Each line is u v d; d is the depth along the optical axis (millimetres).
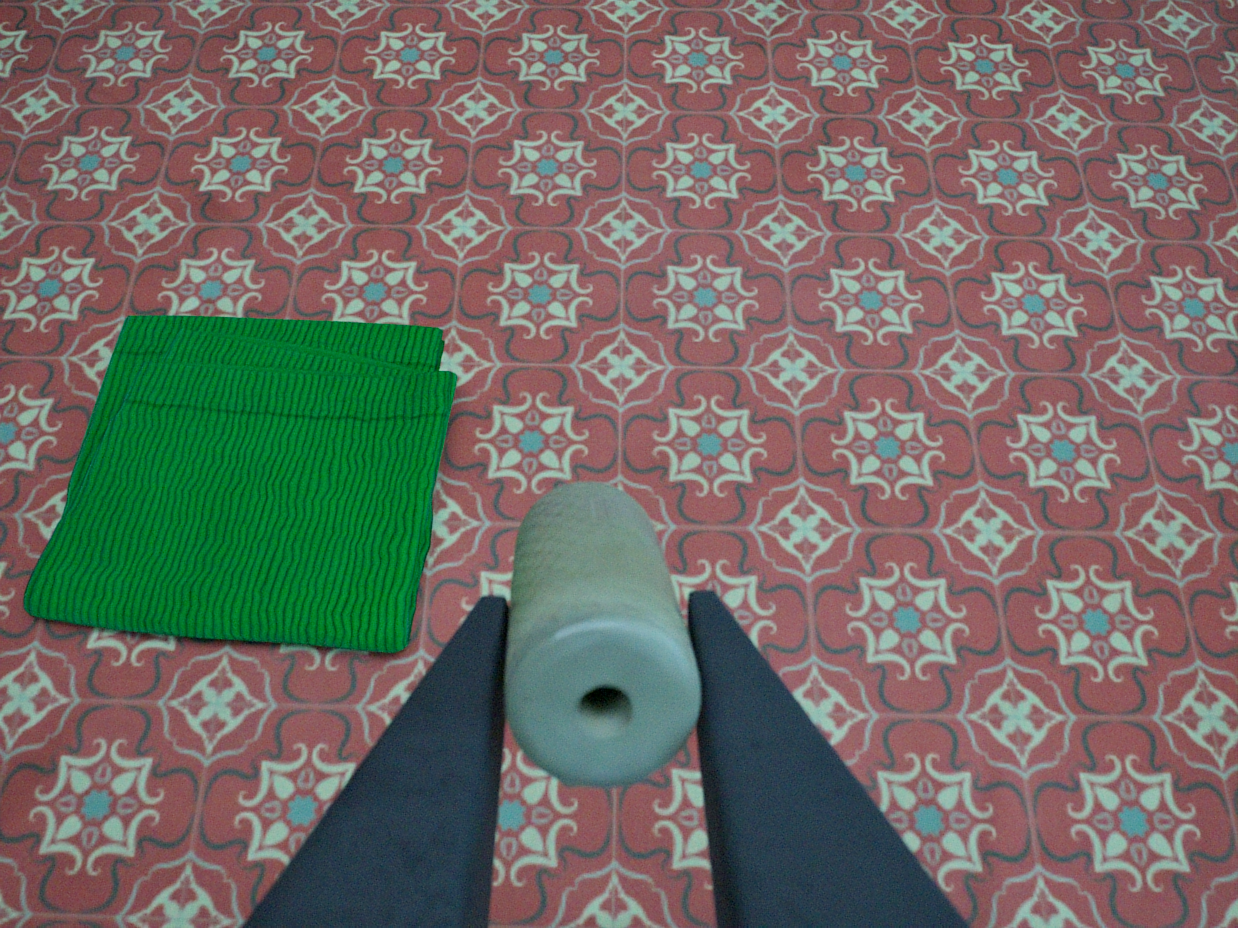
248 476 422
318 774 383
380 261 487
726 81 541
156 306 475
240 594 395
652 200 505
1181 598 416
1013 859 372
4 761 383
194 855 370
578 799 380
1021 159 519
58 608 395
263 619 391
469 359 463
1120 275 488
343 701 395
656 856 371
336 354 454
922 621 411
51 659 401
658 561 155
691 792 381
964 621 411
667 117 529
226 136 521
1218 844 374
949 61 549
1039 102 537
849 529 429
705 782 133
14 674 398
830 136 524
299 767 384
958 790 382
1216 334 473
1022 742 390
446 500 433
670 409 453
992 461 443
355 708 394
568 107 531
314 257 488
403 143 520
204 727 390
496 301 477
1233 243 497
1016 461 443
